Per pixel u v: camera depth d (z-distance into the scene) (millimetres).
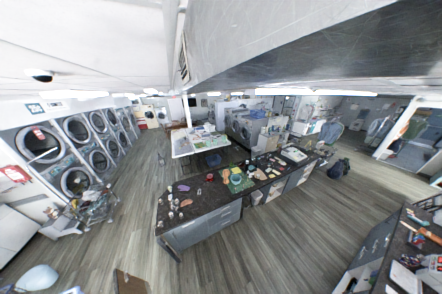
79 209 1546
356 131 6218
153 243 1684
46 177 1636
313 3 54
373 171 2989
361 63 92
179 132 4317
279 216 2022
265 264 1429
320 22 54
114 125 4060
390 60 77
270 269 1379
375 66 97
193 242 1564
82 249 1565
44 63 484
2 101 1190
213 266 1434
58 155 1899
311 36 63
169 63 748
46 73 569
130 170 3462
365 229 1695
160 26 339
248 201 2347
